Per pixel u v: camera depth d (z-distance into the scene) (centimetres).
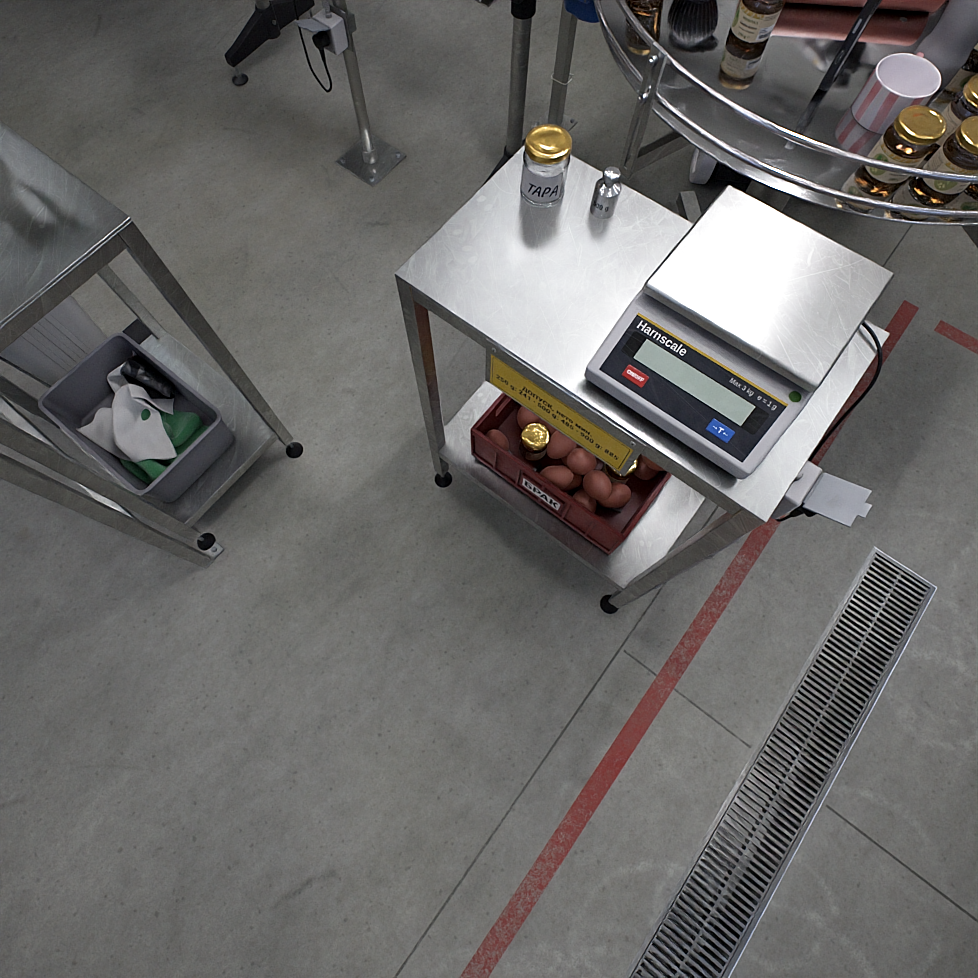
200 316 105.1
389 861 130.9
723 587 150.7
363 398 170.0
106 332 178.4
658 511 131.6
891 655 144.9
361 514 158.2
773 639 146.3
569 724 140.1
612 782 135.8
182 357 155.5
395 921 127.1
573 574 152.2
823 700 141.6
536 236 82.8
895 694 141.7
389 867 130.5
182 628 148.5
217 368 173.8
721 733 139.1
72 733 140.4
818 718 140.1
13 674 145.0
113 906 128.4
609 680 143.4
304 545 155.4
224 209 194.2
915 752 137.4
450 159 200.6
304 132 205.5
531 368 76.2
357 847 131.9
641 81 88.2
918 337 175.1
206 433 133.6
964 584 150.4
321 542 155.7
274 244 189.1
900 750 137.6
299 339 176.9
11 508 159.7
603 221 83.5
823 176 86.0
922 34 95.9
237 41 205.4
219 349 114.0
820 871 129.6
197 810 134.6
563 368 75.6
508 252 81.9
